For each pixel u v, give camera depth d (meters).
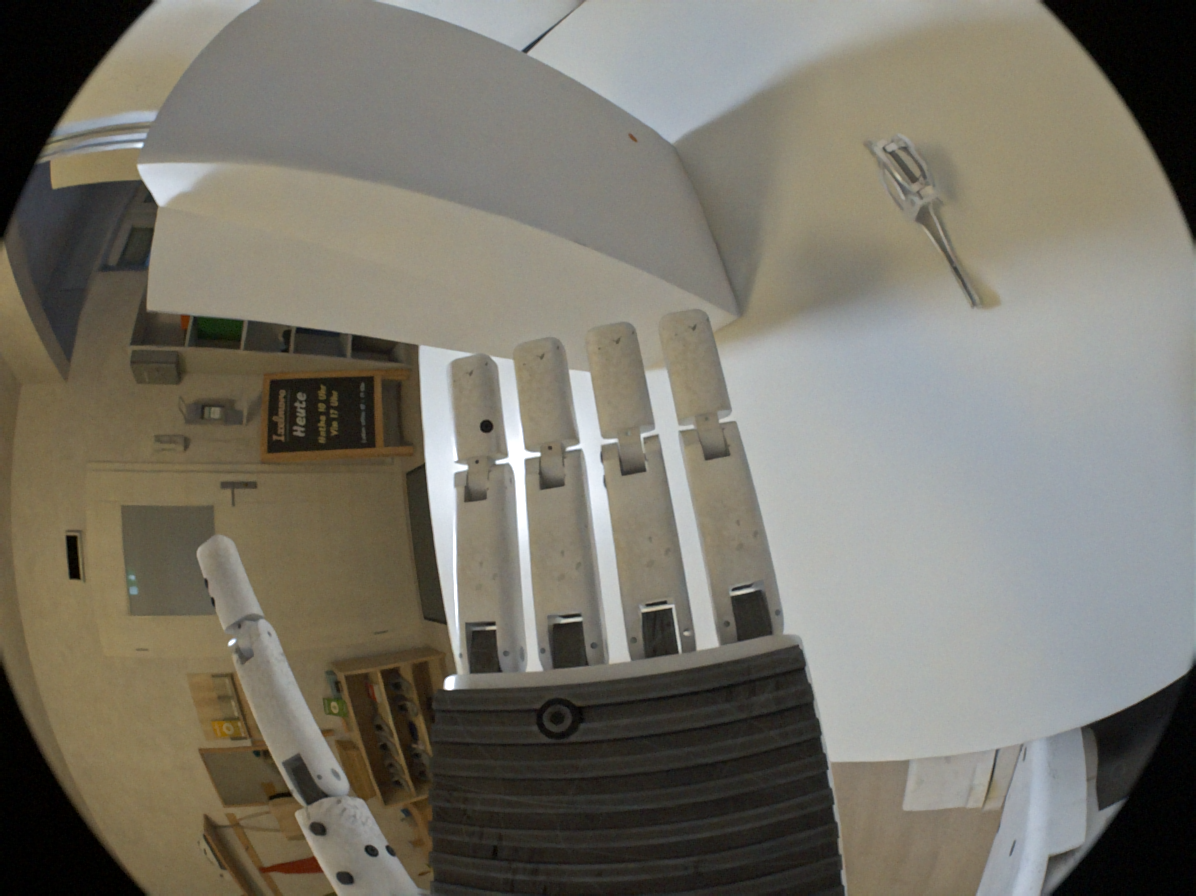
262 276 0.130
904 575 0.176
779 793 0.057
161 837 0.718
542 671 0.084
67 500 1.062
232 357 1.861
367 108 0.096
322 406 2.306
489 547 0.107
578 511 0.108
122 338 1.457
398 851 1.864
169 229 0.091
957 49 0.111
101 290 1.295
